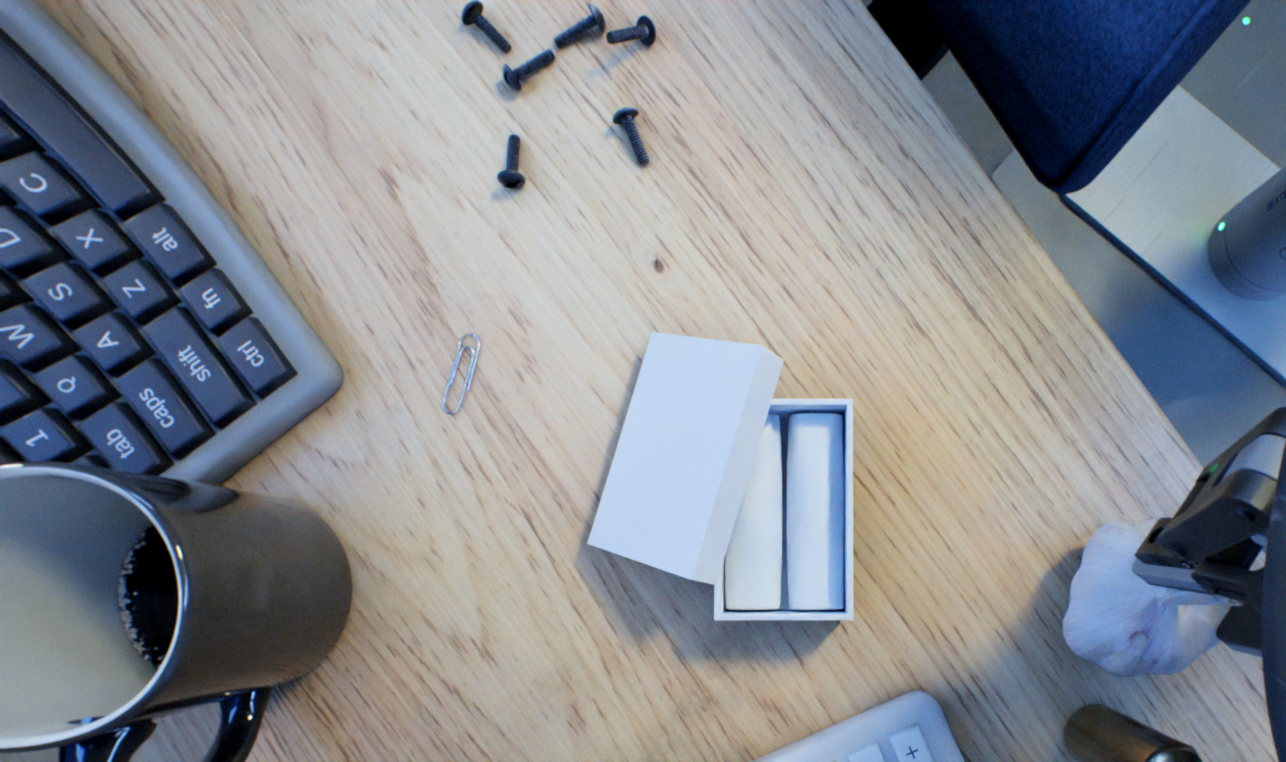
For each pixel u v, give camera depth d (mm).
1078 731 308
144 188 309
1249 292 737
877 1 655
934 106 330
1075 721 315
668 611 325
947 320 328
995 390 327
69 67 316
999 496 326
